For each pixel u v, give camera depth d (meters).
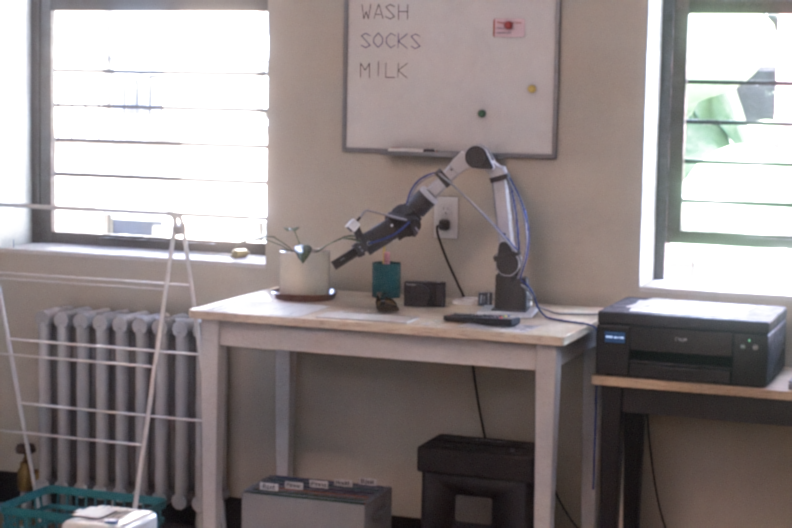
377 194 4.818
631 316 4.199
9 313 5.287
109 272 5.148
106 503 5.224
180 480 4.915
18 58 5.316
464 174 4.721
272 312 4.383
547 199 4.644
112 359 5.026
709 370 4.138
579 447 4.677
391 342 4.258
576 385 4.664
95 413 5.068
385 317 4.305
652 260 4.713
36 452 5.299
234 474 5.062
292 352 4.870
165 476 4.942
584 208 4.610
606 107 4.562
